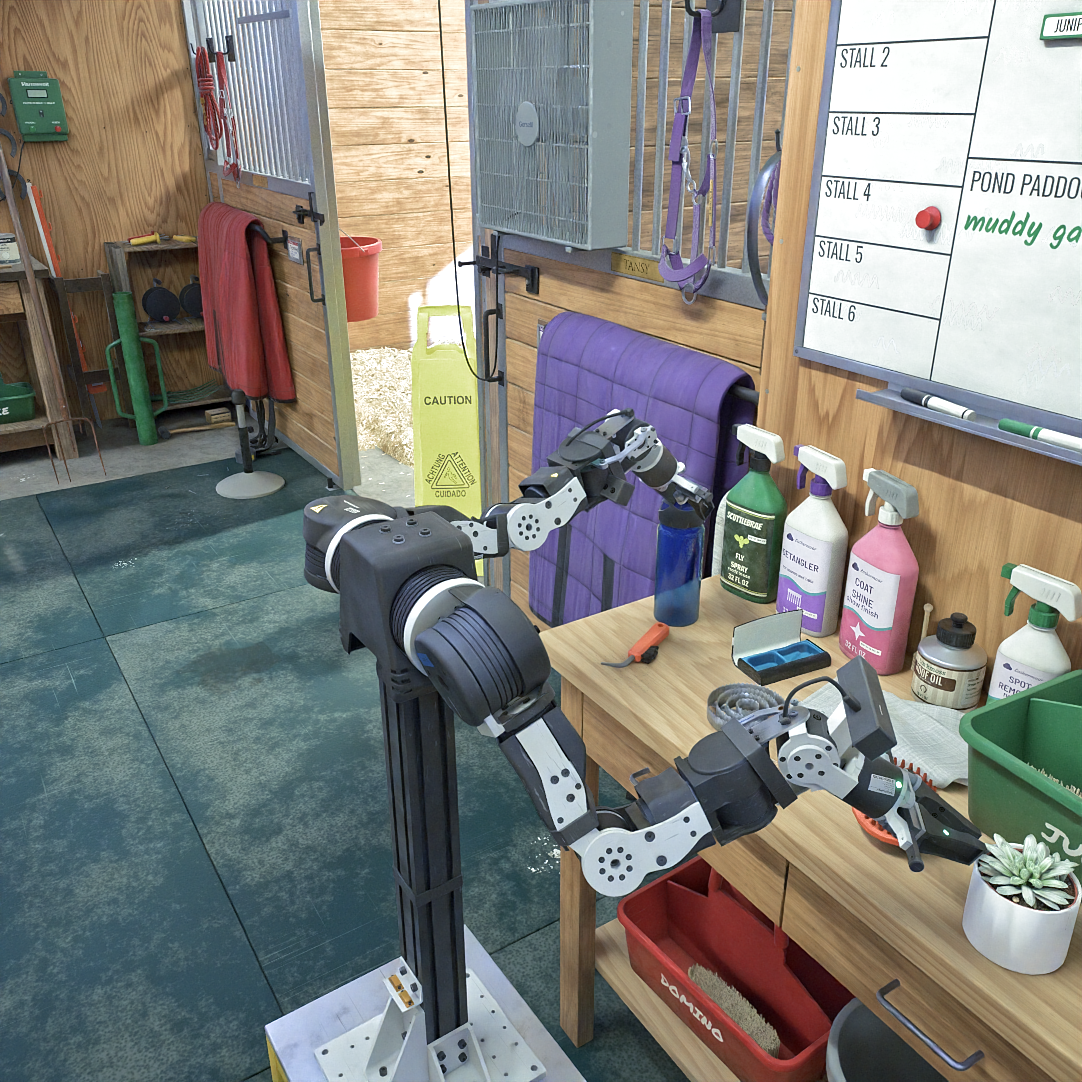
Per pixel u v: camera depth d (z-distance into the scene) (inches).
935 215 51.06
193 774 103.49
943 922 40.81
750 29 121.47
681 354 81.21
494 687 34.68
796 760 36.67
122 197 200.81
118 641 128.37
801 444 60.45
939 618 57.43
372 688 117.90
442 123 231.21
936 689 53.54
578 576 96.08
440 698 42.88
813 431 62.32
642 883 89.00
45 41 185.51
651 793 36.69
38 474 183.67
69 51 187.96
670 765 54.67
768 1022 63.43
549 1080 51.21
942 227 51.17
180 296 209.84
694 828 35.84
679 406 79.51
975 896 39.13
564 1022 74.85
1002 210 48.30
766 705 53.55
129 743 108.48
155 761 105.55
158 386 217.04
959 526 54.88
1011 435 47.83
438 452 139.78
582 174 95.83
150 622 132.87
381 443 196.44
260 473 177.48
